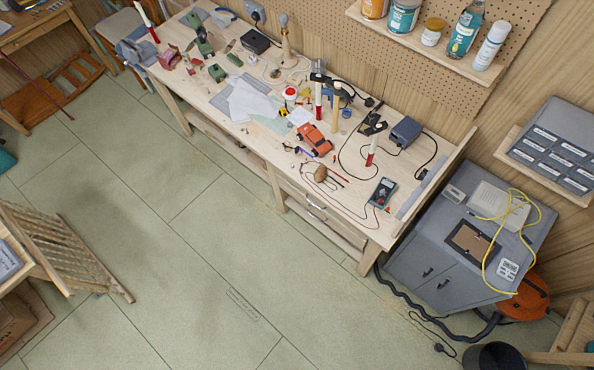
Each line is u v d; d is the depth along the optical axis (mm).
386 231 1467
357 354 2050
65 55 3247
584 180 1146
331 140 1693
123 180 2656
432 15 1226
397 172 1599
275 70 1921
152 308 2207
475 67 1161
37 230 2218
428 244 1523
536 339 2061
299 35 1869
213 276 2291
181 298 2231
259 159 2431
